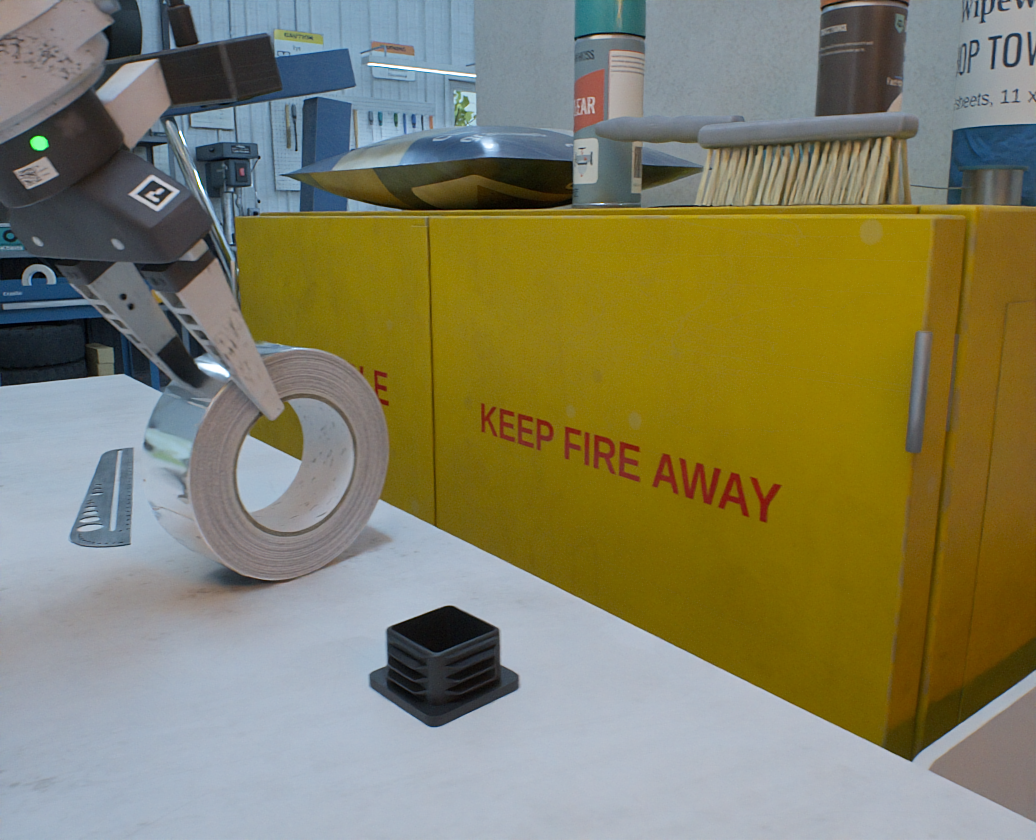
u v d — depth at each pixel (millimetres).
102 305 470
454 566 533
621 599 751
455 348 901
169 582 510
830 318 560
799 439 590
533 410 812
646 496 711
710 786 327
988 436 576
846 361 555
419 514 998
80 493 675
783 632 621
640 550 725
